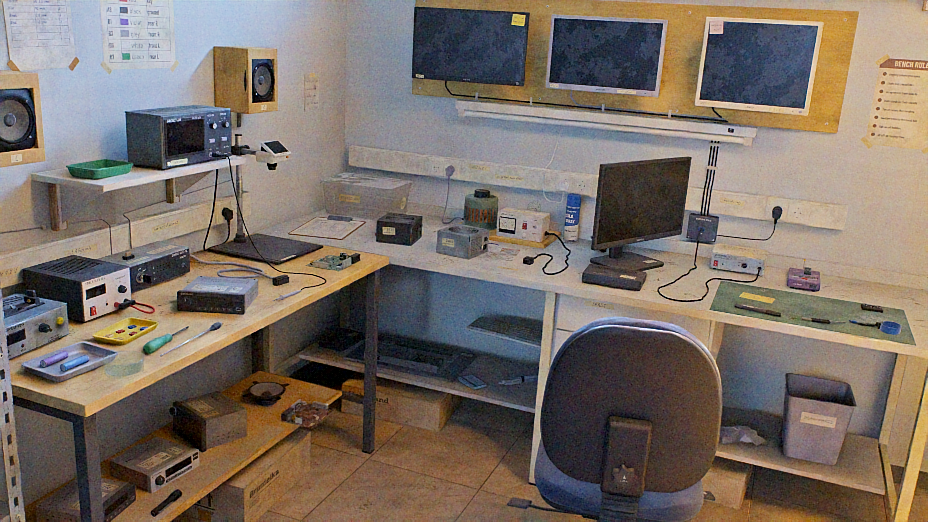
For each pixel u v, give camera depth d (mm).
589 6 3145
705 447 1923
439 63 3266
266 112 3146
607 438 1923
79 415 1746
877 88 2846
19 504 1773
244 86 2781
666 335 1829
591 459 1987
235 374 3227
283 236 3119
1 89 1935
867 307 2633
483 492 2897
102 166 2309
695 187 3147
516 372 3438
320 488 2862
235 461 2548
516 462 3112
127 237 2535
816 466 2806
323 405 2917
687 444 1927
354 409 3407
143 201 2618
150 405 2799
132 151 2374
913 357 3004
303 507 2745
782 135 3001
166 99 2641
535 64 3280
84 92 2336
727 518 2825
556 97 3278
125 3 2422
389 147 3644
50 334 1991
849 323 2493
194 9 2695
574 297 2728
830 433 2780
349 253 2942
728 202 3100
